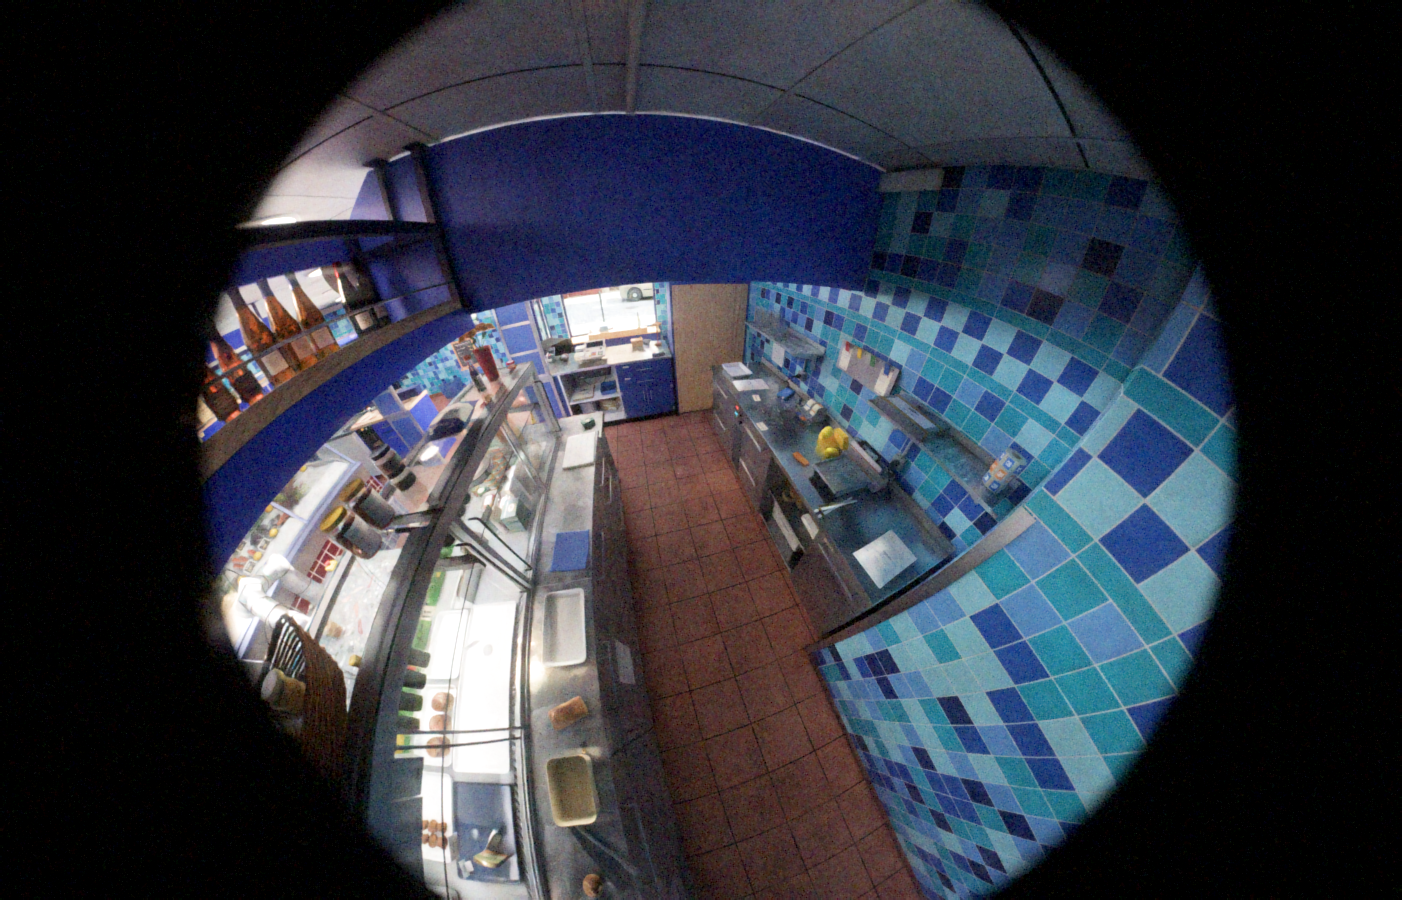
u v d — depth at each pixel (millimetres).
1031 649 300
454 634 728
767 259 1055
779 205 897
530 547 995
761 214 910
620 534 1769
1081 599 226
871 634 841
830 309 1586
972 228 630
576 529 1090
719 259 1004
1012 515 372
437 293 681
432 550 432
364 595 742
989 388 774
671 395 3197
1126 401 164
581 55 247
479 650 686
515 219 651
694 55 298
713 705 1204
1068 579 255
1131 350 282
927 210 764
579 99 413
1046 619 284
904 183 769
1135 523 155
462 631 747
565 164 592
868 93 358
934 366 1000
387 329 402
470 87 222
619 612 1189
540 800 351
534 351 2251
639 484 2537
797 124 604
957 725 433
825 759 941
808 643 1482
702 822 711
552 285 861
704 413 3532
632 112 497
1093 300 348
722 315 2752
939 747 471
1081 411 461
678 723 1117
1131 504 163
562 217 712
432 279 641
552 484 1284
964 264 720
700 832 670
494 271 736
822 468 1418
